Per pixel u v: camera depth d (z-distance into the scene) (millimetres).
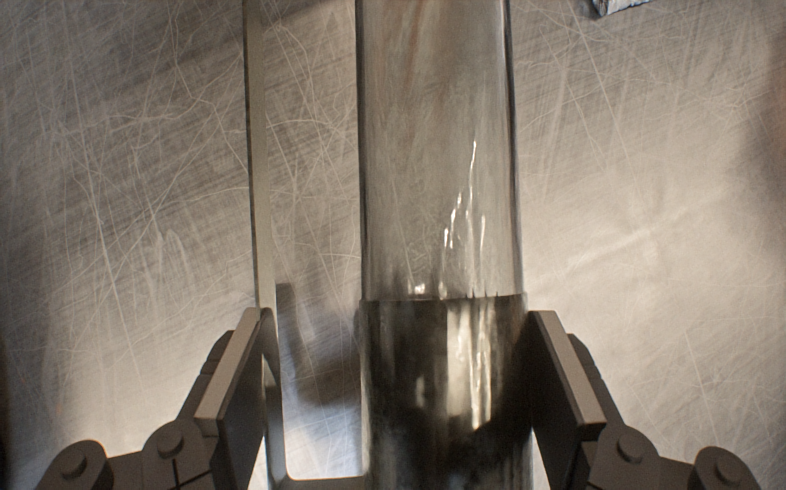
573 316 151
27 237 139
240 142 146
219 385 90
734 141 158
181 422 80
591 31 156
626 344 152
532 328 113
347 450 144
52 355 139
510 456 99
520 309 105
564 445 89
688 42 158
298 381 144
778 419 155
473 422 96
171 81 145
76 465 69
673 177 156
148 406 140
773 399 156
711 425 153
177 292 142
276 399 119
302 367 144
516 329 103
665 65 157
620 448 74
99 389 139
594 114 154
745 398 155
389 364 101
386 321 102
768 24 162
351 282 146
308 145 147
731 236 157
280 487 115
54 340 139
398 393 100
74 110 142
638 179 155
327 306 146
